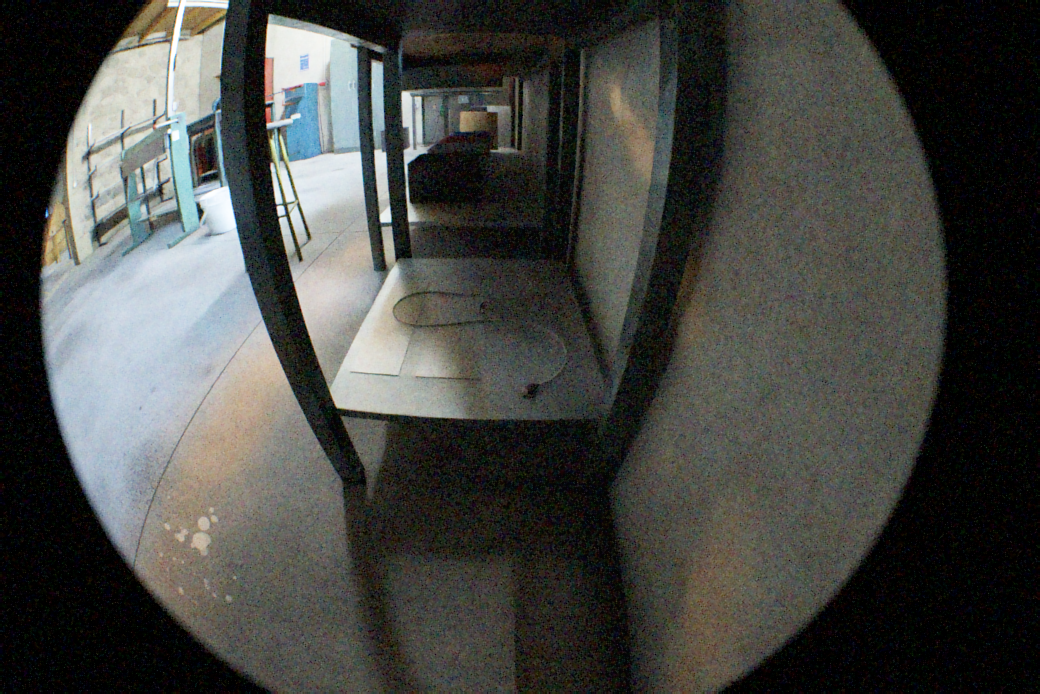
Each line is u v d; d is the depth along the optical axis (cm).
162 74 258.8
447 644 30.5
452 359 61.1
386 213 132.3
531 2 43.8
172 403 62.2
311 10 29.5
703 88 23.0
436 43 99.4
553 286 83.9
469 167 135.3
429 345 64.3
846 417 11.0
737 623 11.9
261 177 29.4
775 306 20.2
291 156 438.0
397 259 97.1
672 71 23.3
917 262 5.5
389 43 62.4
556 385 56.1
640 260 35.3
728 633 12.0
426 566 43.2
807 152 14.7
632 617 31.2
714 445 26.6
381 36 56.7
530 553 45.9
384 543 46.1
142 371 68.7
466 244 150.8
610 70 55.0
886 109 5.2
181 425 57.2
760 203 21.5
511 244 151.3
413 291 80.8
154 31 170.6
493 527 50.4
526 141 257.7
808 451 13.9
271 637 22.6
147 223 254.6
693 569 23.1
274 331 37.4
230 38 19.2
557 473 60.0
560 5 44.0
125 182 151.6
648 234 33.0
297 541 42.6
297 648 22.8
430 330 68.2
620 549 43.9
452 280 85.5
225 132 24.8
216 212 170.2
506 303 77.3
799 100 13.8
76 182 132.6
